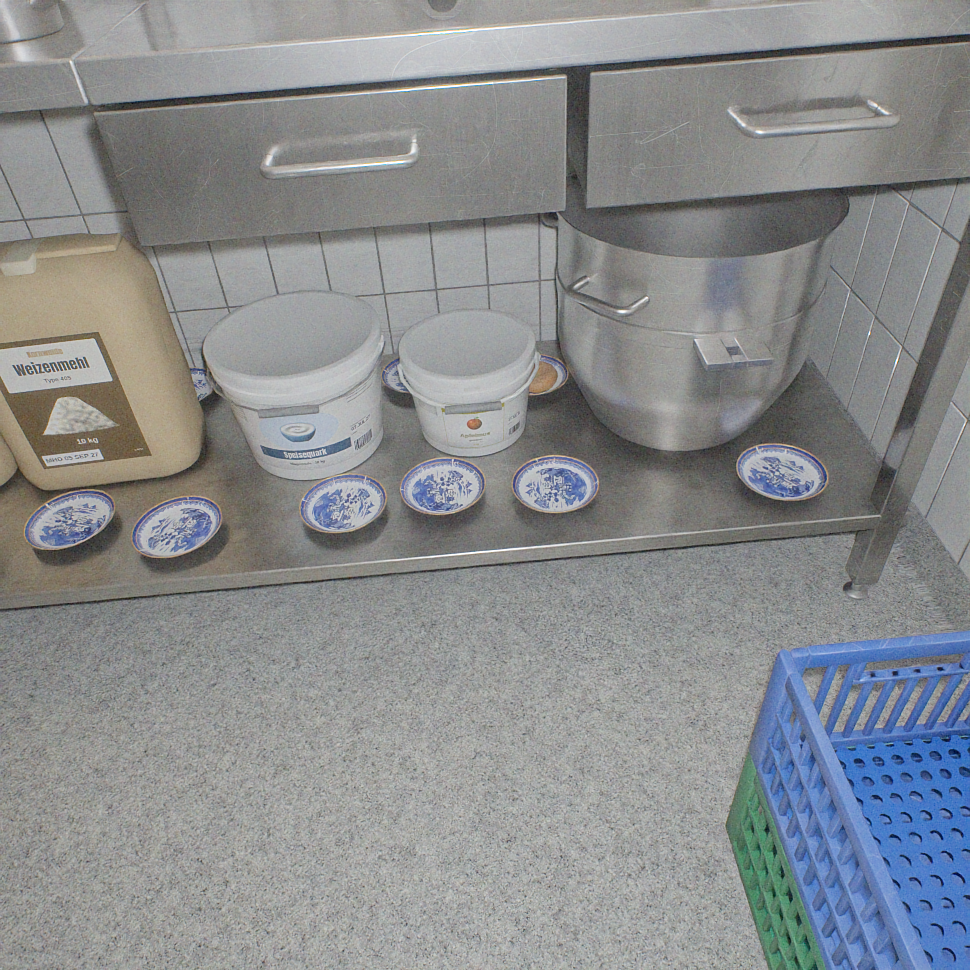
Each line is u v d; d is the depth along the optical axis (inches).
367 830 42.55
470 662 50.40
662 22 28.01
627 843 41.26
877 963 25.37
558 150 30.58
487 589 54.92
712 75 29.21
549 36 28.04
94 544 49.08
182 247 58.42
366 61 28.14
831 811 33.78
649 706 47.28
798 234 49.46
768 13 28.07
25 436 49.22
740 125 29.85
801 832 30.78
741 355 40.86
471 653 50.92
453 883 40.24
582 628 51.93
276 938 38.75
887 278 53.45
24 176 54.34
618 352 44.91
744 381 44.53
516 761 45.09
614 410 48.64
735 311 41.35
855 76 29.60
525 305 63.61
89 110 51.93
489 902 39.45
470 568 56.50
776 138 30.89
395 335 64.54
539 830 42.03
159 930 39.33
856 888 26.73
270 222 31.61
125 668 51.56
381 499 49.97
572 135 34.74
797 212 48.97
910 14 28.42
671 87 29.38
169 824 43.43
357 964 37.68
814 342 65.30
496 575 55.86
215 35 28.87
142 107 28.69
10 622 55.10
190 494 52.17
